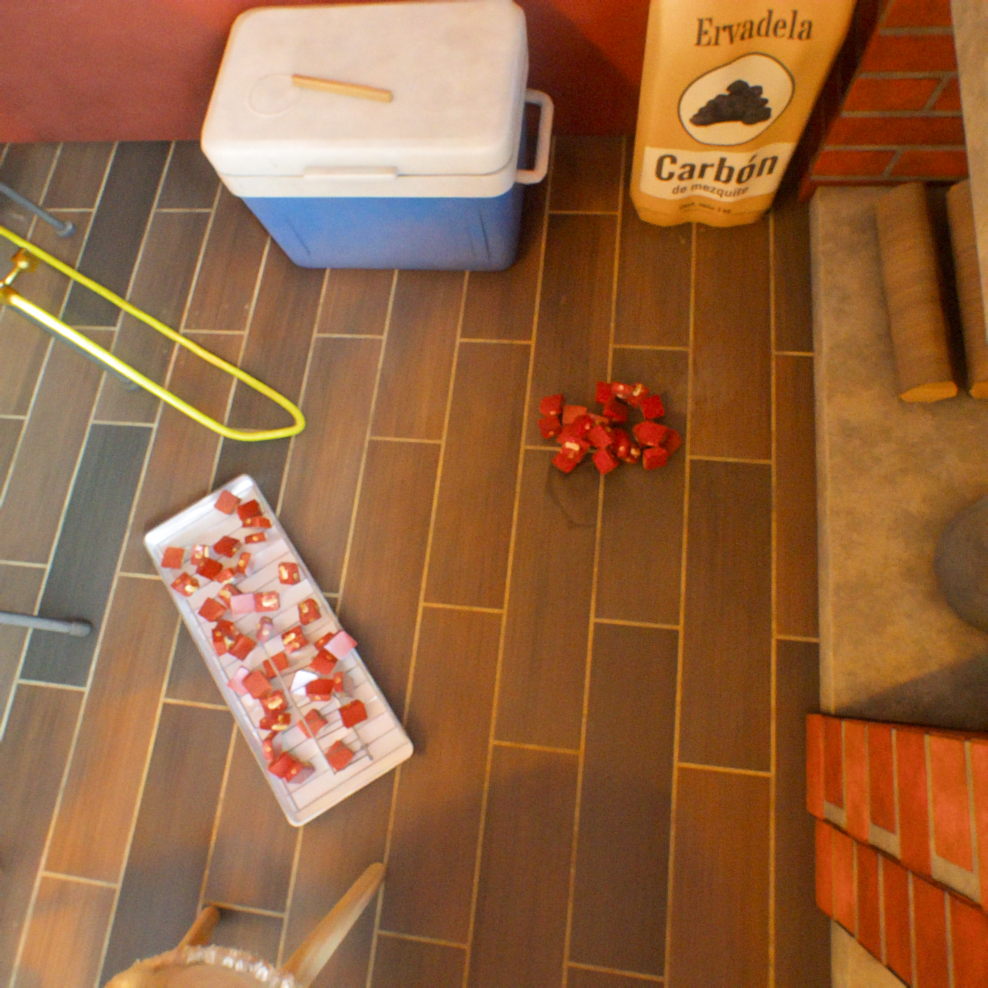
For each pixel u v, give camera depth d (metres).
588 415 1.126
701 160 1.084
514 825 0.987
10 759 1.107
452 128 0.955
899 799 0.690
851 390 1.061
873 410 1.048
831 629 0.965
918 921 0.653
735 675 1.009
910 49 0.912
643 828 0.966
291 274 1.314
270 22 1.061
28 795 1.086
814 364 1.126
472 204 1.065
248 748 1.066
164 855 1.034
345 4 1.055
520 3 1.070
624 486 1.113
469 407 1.187
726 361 1.153
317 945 0.793
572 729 1.016
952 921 0.596
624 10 1.063
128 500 1.217
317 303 1.287
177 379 1.278
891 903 0.710
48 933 1.022
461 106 0.965
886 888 0.723
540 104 1.121
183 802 1.054
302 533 1.158
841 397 1.060
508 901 0.960
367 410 1.209
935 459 1.015
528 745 1.018
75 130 1.453
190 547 1.172
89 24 1.190
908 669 0.937
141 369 1.294
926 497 1.000
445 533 1.127
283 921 0.988
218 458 1.219
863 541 0.994
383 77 0.999
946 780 0.609
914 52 0.916
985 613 0.864
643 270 1.223
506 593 1.087
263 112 1.008
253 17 1.069
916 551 0.980
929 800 0.639
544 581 1.085
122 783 1.074
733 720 0.992
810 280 1.177
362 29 1.032
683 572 1.063
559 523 1.109
